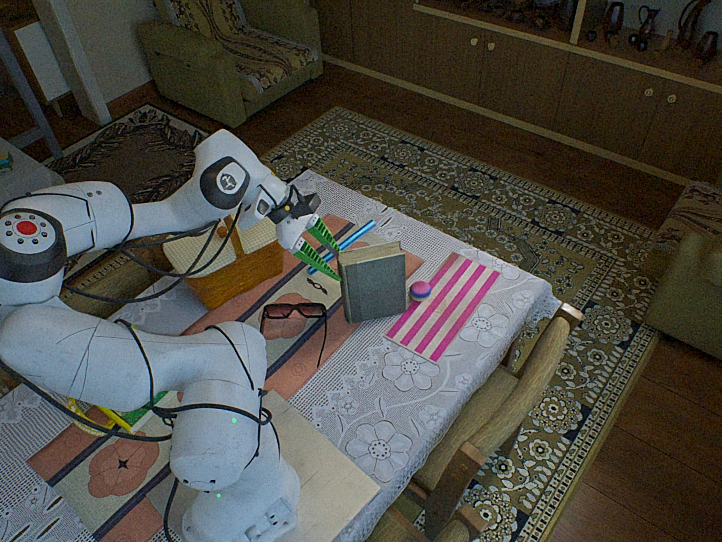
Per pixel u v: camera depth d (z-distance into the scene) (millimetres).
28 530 1043
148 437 747
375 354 1278
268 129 3293
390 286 1271
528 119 3105
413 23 3201
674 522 1706
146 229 1029
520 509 1753
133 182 2999
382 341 1303
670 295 1970
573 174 2876
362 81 3622
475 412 1488
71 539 1030
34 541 1028
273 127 3305
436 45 3193
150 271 1526
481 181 2862
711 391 2002
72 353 700
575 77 2788
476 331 1307
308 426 1152
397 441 1132
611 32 2702
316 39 3381
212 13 3345
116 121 3430
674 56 2557
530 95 3008
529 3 2917
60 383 705
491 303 1362
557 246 2524
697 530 1686
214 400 758
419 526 1733
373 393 1210
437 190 2830
